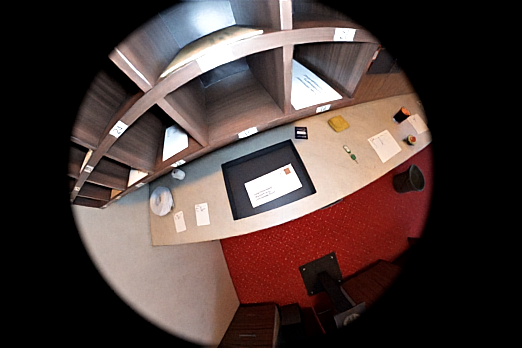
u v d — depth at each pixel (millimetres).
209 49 76
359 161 421
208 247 1033
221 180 548
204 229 485
